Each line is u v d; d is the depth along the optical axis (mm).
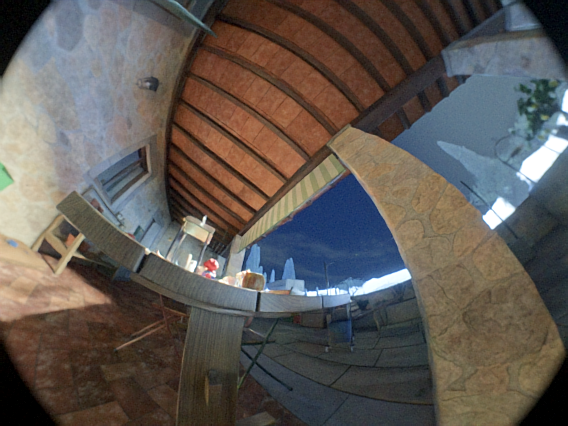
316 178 1371
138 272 75
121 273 756
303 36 509
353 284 13433
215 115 1391
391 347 442
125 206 1038
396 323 936
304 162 1770
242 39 538
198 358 141
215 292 143
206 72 855
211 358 166
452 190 182
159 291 197
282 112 1322
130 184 1110
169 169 2244
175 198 3033
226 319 303
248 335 484
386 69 553
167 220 3361
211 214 2923
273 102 1236
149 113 732
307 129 1434
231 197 2377
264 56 759
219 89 1031
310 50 652
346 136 1010
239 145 1636
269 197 2294
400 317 946
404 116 835
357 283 13822
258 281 303
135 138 745
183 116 1356
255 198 2412
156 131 1116
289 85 1047
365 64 590
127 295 541
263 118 1331
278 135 1472
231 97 1130
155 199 2120
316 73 877
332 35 421
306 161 1753
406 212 354
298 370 464
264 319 2980
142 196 1519
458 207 156
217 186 2249
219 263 4316
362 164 683
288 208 1595
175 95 920
